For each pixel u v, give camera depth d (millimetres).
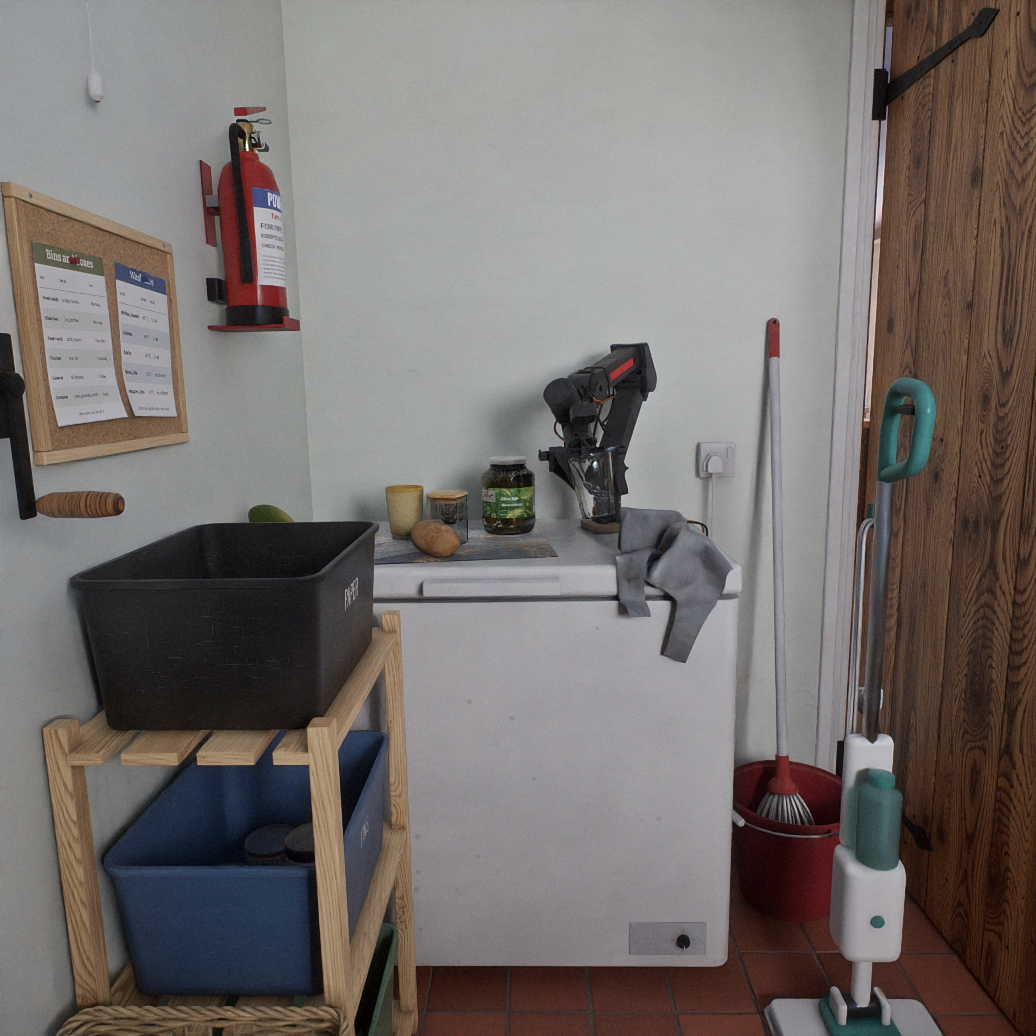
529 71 1829
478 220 1888
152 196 1189
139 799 1127
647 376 1759
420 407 1967
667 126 1842
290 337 1854
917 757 1732
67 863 902
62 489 953
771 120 1834
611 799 1467
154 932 971
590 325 1923
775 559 1855
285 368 1814
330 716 966
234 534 1256
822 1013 1405
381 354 1948
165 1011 910
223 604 893
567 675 1428
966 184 1508
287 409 1825
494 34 1818
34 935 890
